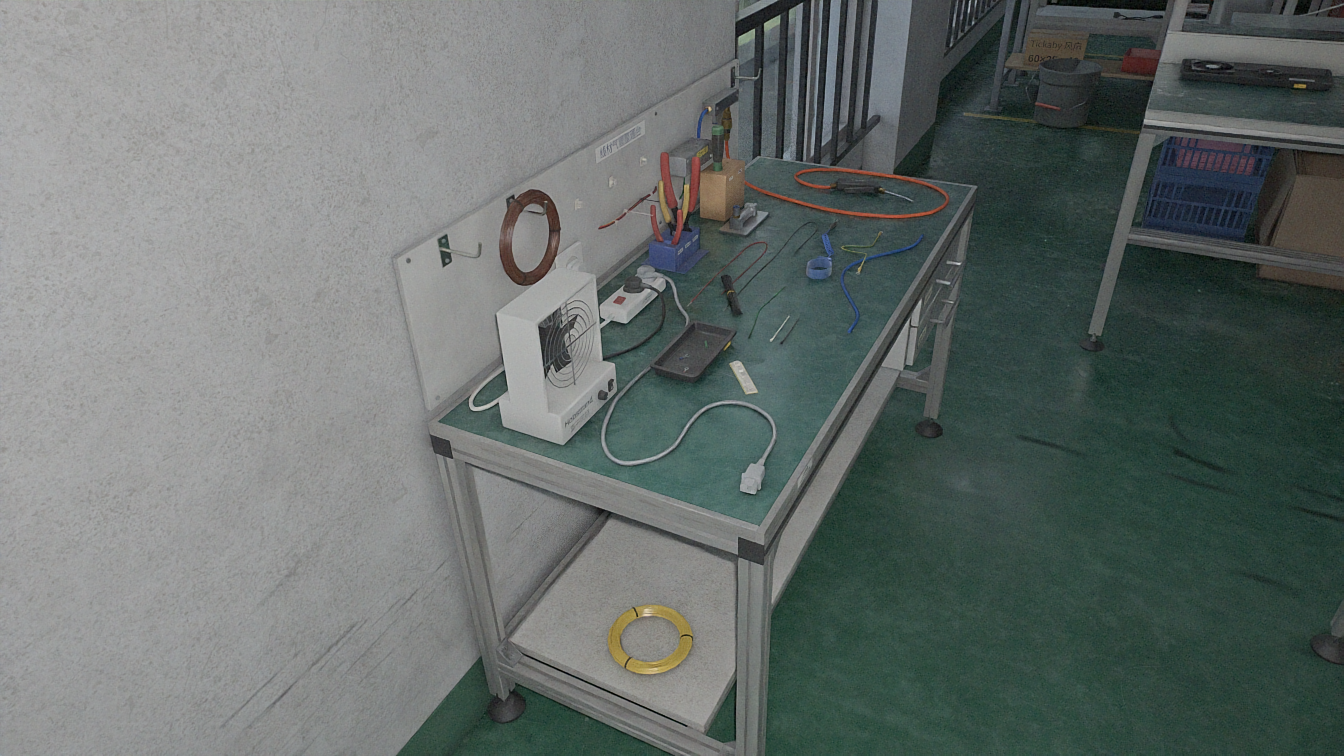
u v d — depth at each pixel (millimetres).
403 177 1310
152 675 1123
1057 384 2820
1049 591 2103
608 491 1330
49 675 1001
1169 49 2952
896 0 3666
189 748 1203
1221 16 3304
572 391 1423
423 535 1555
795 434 1402
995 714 1831
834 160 3484
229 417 1135
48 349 917
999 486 2422
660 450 1380
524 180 1575
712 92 2143
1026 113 5120
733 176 2084
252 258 1111
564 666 1734
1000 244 3686
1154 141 2589
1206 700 1840
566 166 1661
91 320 949
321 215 1191
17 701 975
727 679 1689
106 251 946
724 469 1336
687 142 2064
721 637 1773
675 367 1571
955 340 3065
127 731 1109
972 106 5268
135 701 1109
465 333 1508
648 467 1346
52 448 944
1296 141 2424
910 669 1932
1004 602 2080
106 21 893
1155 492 2379
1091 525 2283
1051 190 4149
